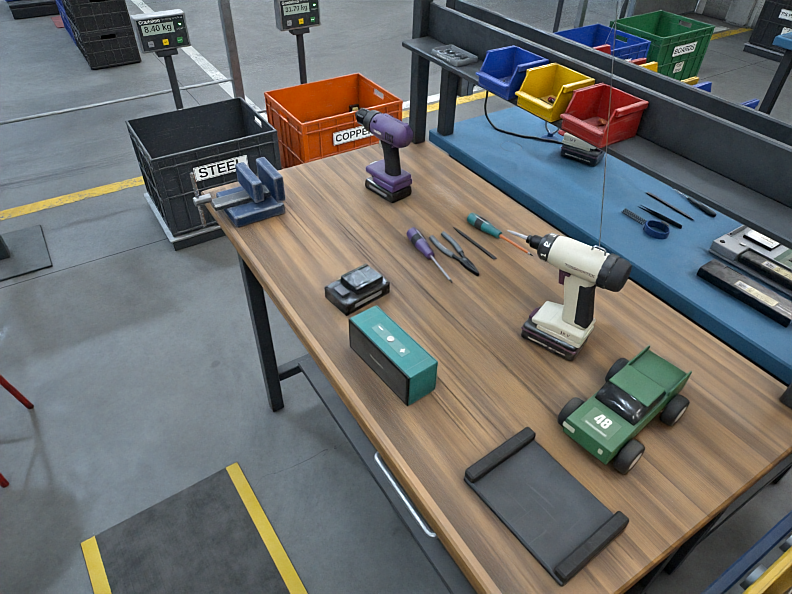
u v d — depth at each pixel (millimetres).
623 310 1178
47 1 5640
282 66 4745
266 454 1930
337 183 1548
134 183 3263
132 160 3471
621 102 1083
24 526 1725
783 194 900
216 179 2703
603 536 781
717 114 1029
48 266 2665
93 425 2006
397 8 6149
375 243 1341
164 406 2074
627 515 837
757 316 1172
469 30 1386
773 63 5027
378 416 963
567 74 1169
